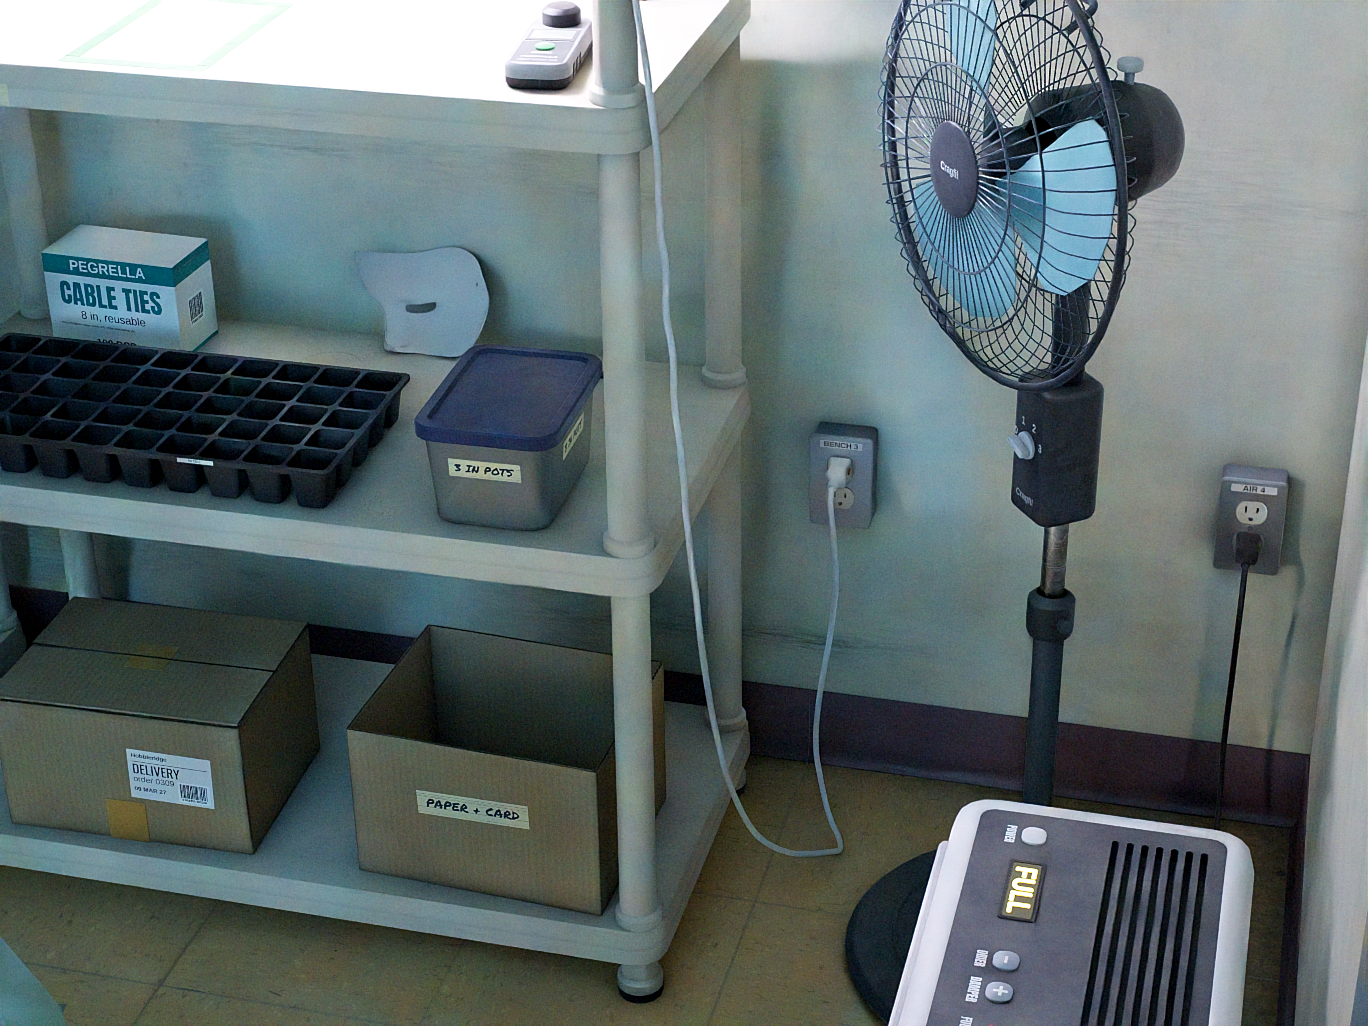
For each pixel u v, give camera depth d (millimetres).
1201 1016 1796
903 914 2742
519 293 2866
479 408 2432
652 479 2533
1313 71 2503
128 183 2933
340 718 2983
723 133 2584
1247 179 2575
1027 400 2375
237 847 2737
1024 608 2890
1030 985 1829
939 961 1854
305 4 2457
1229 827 2928
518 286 2862
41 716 2710
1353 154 2533
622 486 2354
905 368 2782
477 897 2665
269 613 3187
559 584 2413
